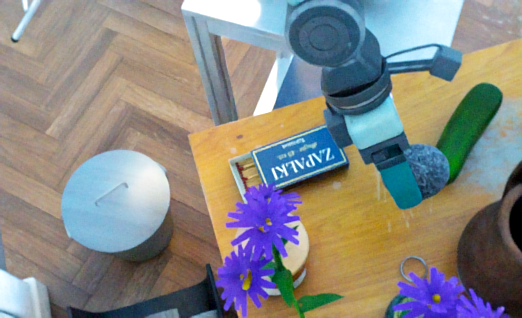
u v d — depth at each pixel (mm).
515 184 709
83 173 1555
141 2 2078
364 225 786
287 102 1618
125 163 1556
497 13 1989
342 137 651
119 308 1640
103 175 1542
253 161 819
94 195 1519
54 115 1927
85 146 1880
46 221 1792
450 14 983
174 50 1997
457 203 791
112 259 1738
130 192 1517
